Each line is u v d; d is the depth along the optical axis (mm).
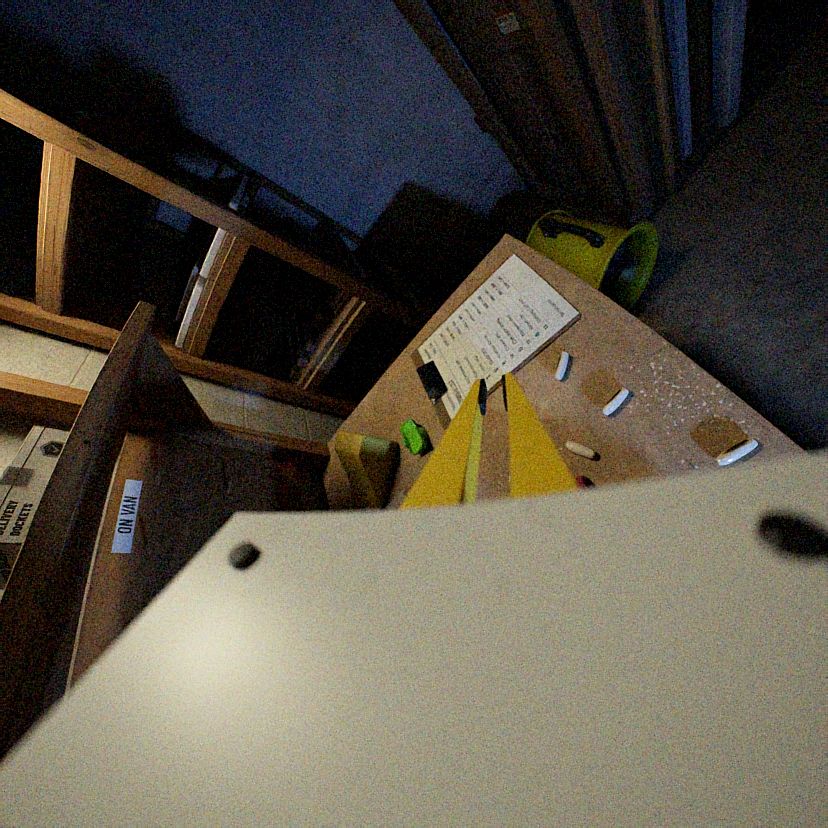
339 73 1036
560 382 457
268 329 1257
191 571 54
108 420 307
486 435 537
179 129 951
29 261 664
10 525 215
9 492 231
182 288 1044
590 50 657
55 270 516
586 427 412
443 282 2056
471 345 601
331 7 869
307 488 864
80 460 250
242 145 1118
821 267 707
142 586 407
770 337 786
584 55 683
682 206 1044
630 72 761
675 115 855
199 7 758
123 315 768
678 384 333
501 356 544
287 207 1386
